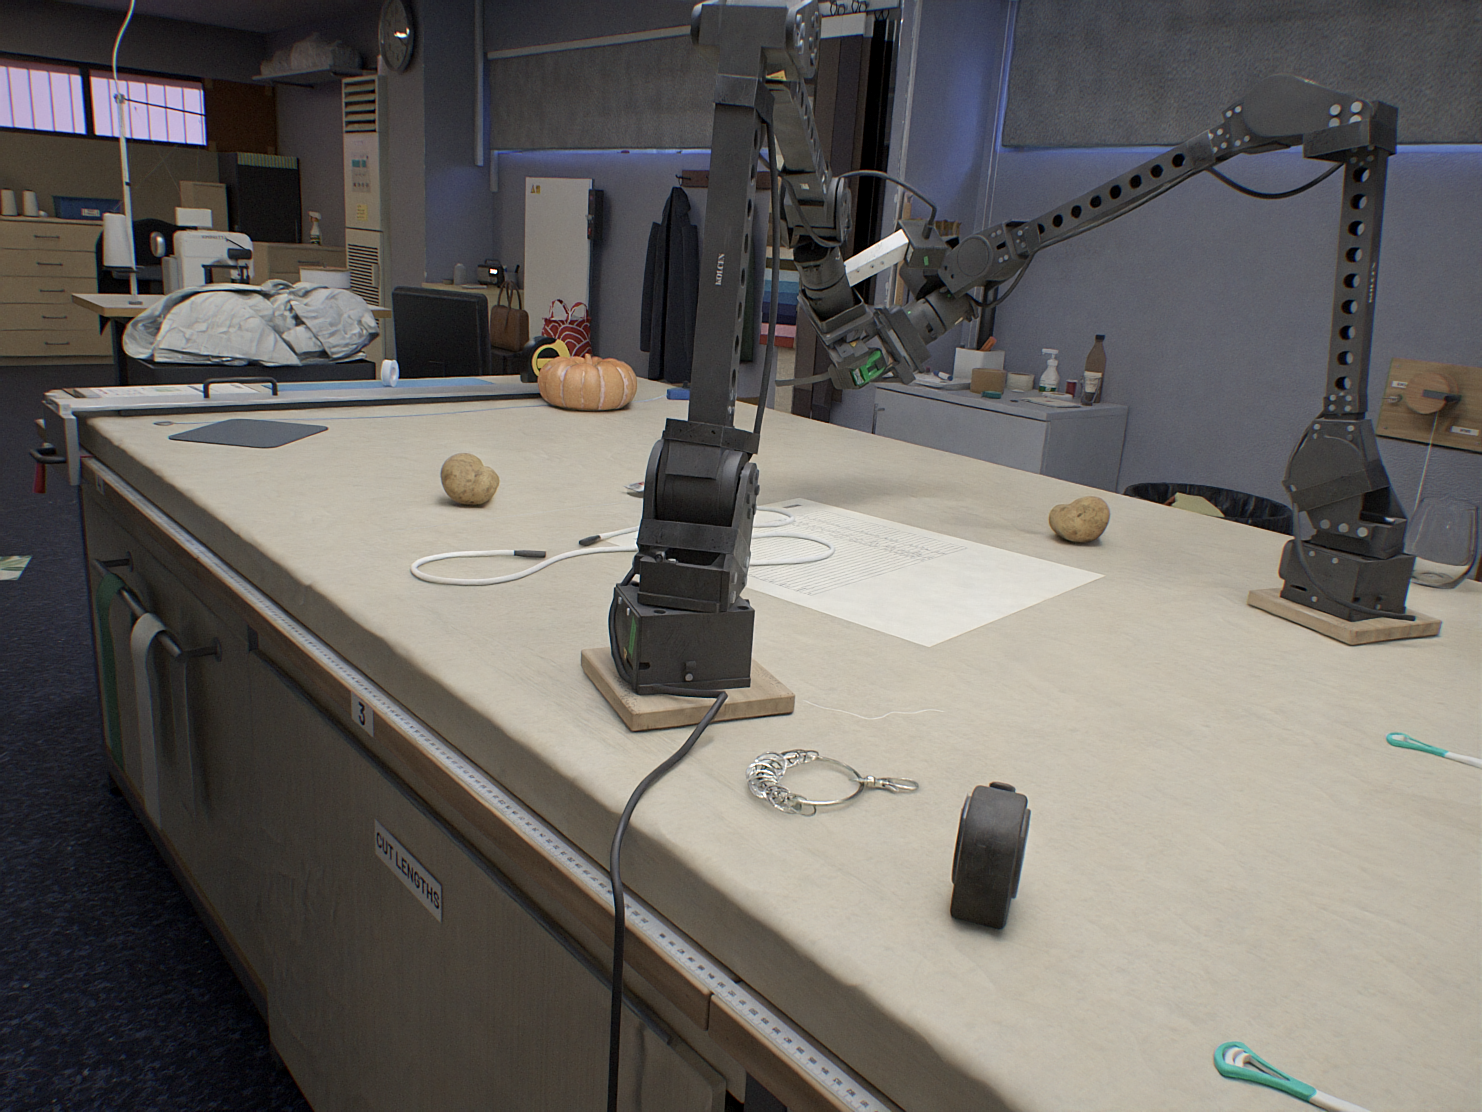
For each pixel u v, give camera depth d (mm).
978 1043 575
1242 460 3323
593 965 874
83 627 3269
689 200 5091
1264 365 3239
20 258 7510
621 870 792
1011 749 913
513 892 961
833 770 856
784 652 1087
